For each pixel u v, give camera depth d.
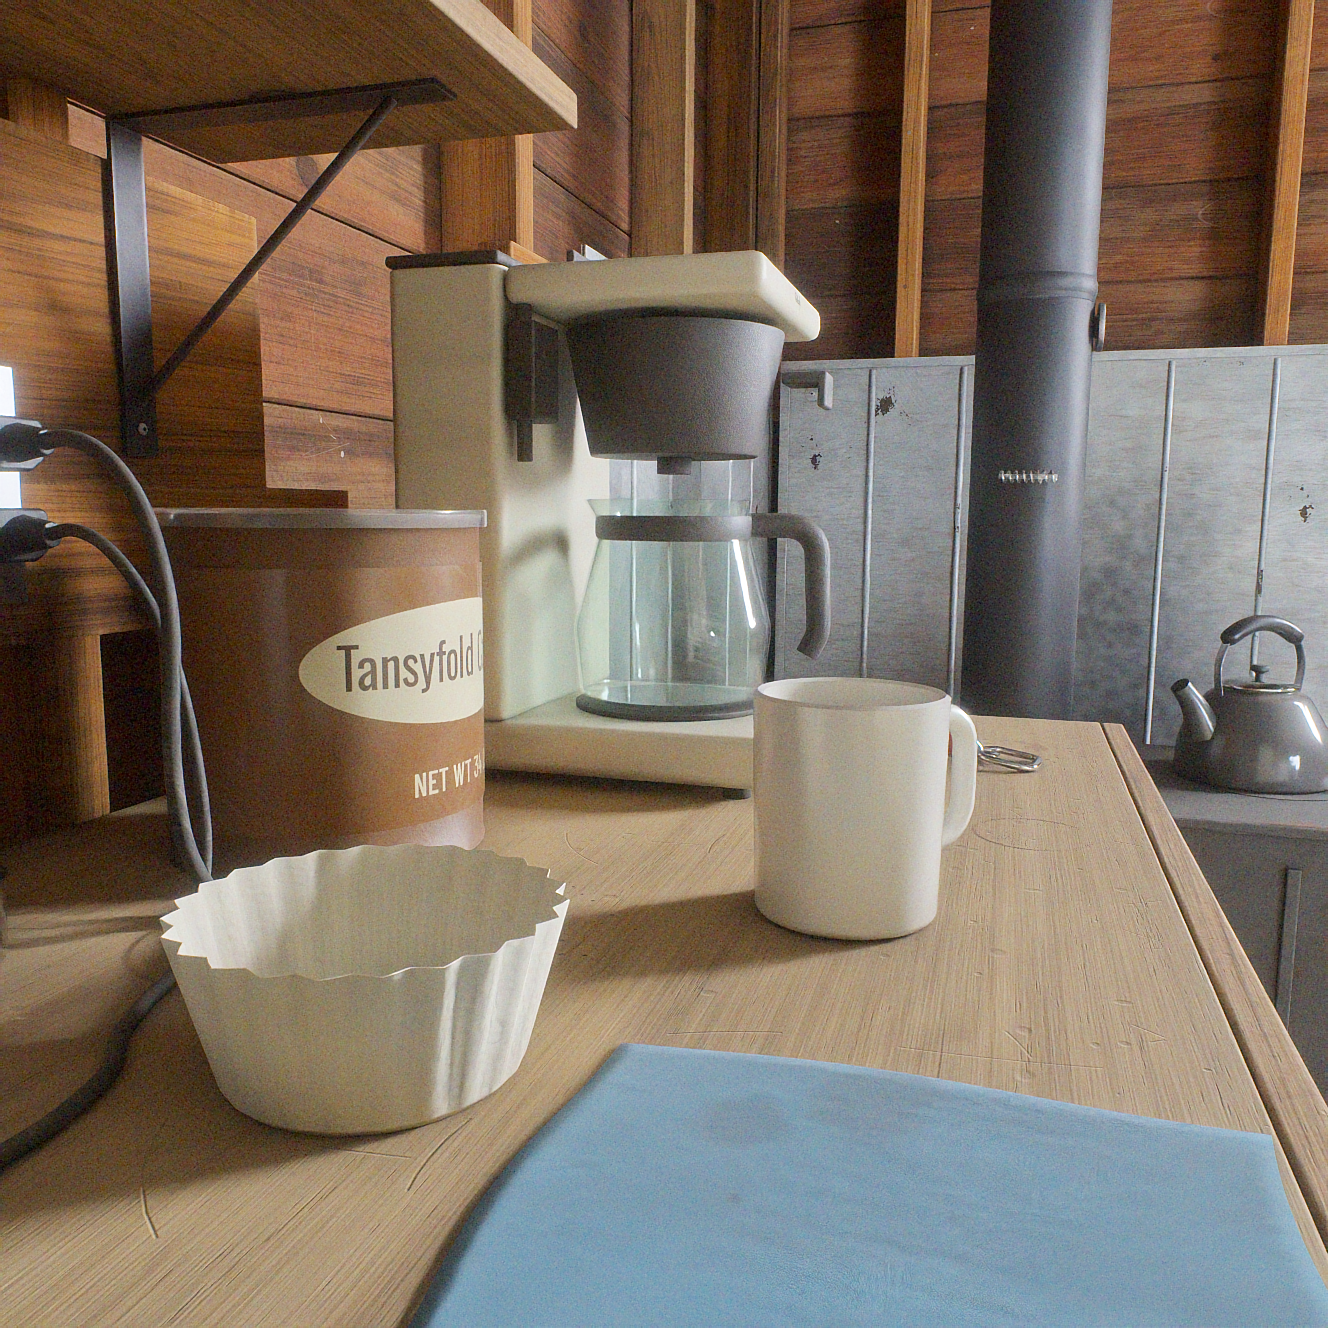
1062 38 1.414
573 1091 0.334
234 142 0.655
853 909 0.446
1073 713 2.024
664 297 0.646
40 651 0.598
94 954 0.434
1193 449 1.913
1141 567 1.960
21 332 0.570
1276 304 1.883
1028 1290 0.248
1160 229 1.998
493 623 0.695
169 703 0.449
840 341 2.184
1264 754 1.456
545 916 0.365
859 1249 0.262
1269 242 1.878
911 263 2.043
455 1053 0.310
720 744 0.663
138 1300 0.244
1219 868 1.356
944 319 2.123
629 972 0.421
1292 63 1.833
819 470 2.103
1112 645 1.990
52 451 0.472
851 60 2.114
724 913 0.483
